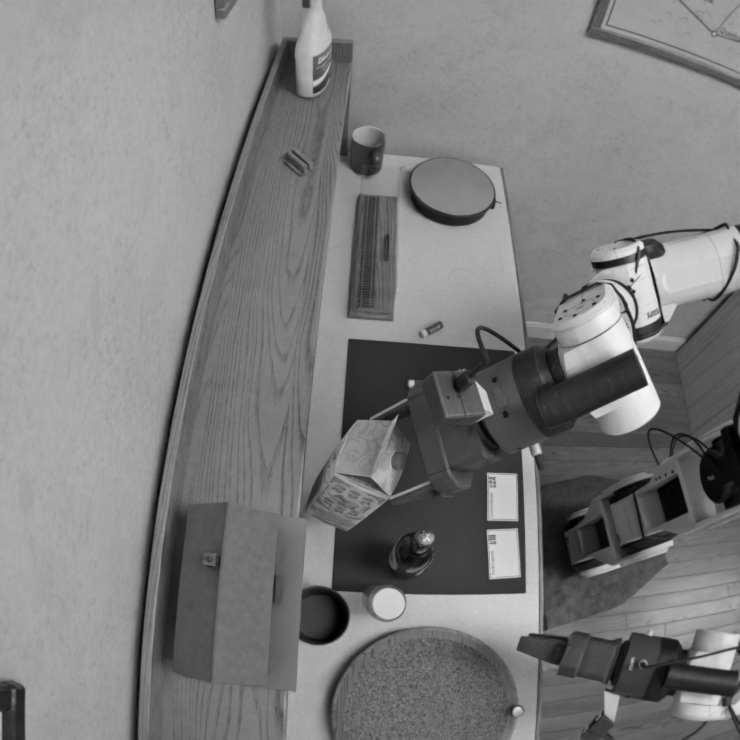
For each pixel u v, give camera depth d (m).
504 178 1.282
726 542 1.726
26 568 0.292
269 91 0.888
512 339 1.060
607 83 1.077
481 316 1.080
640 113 1.137
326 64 0.915
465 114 1.218
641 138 1.207
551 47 1.016
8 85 0.227
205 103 0.618
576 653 0.549
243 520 0.516
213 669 0.434
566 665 0.547
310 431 0.943
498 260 1.152
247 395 0.663
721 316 1.774
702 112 1.088
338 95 0.963
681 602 1.616
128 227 0.451
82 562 0.381
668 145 1.209
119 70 0.366
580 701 1.451
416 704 0.706
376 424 0.590
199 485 0.605
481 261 1.147
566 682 1.485
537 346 0.499
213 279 0.683
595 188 1.391
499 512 0.891
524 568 0.848
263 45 0.886
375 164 1.170
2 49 0.209
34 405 0.314
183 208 0.603
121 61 0.365
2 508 0.270
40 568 0.312
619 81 1.065
